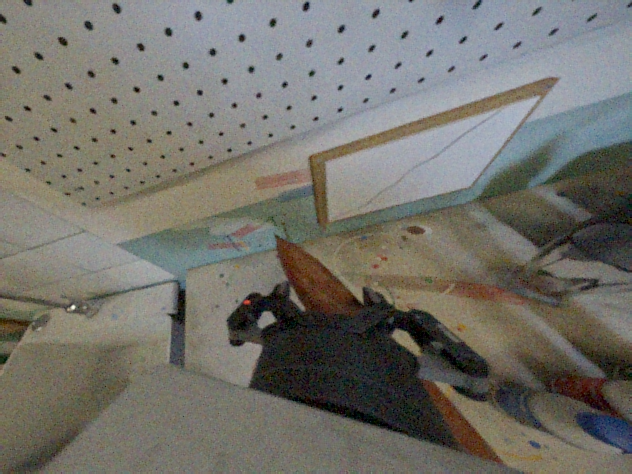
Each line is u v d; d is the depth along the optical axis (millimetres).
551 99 248
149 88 188
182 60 173
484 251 343
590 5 168
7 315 749
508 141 283
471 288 315
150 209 345
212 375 356
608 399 180
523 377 242
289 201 361
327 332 100
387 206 376
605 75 230
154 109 203
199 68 179
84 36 156
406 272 362
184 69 178
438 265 352
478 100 239
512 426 222
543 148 313
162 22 153
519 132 284
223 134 231
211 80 187
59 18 147
